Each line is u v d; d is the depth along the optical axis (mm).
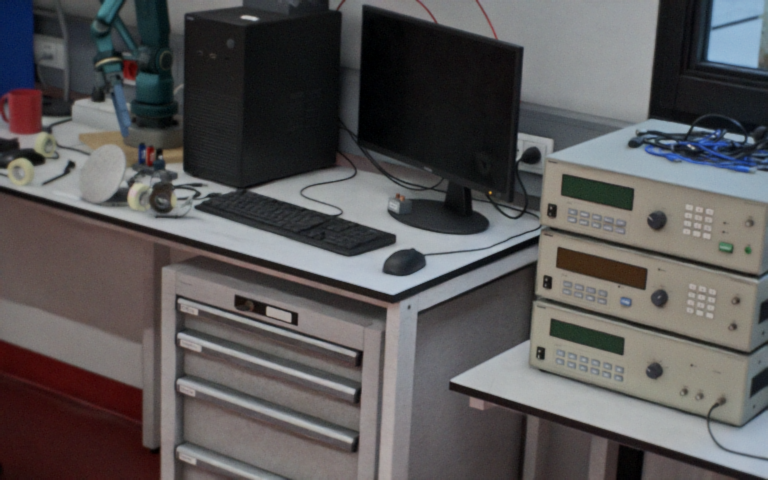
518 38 3559
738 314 2765
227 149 3550
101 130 4019
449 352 3275
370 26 3473
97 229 4457
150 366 4251
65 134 3958
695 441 2762
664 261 2823
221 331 3313
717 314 2788
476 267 3183
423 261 3105
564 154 2929
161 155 3622
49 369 4698
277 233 3251
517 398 2900
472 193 3720
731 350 2801
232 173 3556
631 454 3637
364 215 3431
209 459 3376
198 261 3387
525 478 3621
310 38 3620
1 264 4720
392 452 3075
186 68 3575
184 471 3469
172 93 3816
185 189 3540
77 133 3975
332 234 3235
